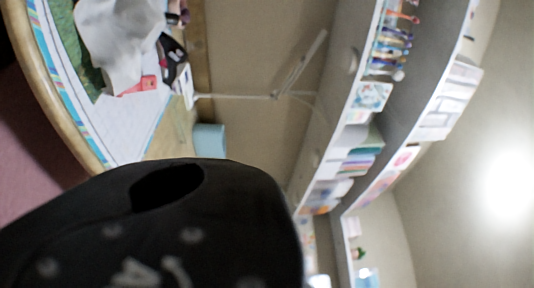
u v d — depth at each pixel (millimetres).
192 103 897
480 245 503
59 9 175
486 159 660
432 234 995
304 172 1108
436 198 1066
